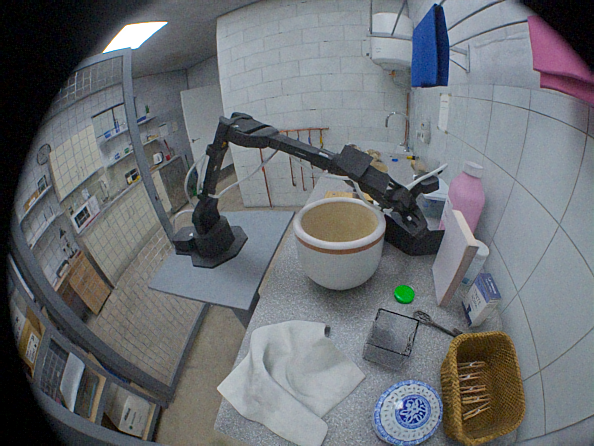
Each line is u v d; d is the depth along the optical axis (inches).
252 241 25.68
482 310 14.57
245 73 56.10
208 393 42.10
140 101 62.04
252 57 50.43
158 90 71.54
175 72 75.61
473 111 19.47
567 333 7.09
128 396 25.28
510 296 15.57
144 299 63.49
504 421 8.44
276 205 104.44
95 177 52.92
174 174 101.71
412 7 23.17
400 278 21.16
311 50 48.88
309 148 14.96
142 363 44.49
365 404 12.92
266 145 14.33
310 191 96.43
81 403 11.90
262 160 85.23
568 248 7.91
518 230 14.65
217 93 100.49
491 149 17.67
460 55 16.45
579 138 4.22
